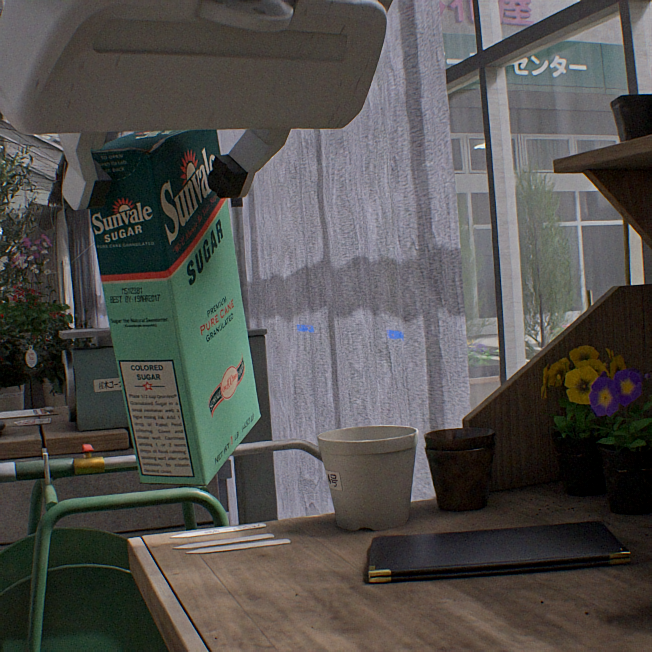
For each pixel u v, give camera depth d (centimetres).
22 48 37.2
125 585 142.2
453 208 159.1
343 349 215.6
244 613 86.4
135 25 39.2
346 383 215.3
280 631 80.9
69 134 42.4
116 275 47.8
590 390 120.3
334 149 211.0
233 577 98.2
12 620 137.0
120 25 38.7
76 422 228.9
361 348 209.2
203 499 142.1
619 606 79.7
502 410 130.4
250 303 291.1
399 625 80.6
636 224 133.5
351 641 77.5
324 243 229.1
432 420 173.3
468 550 97.5
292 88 47.1
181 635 81.3
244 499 195.5
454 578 92.8
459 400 162.6
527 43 207.9
